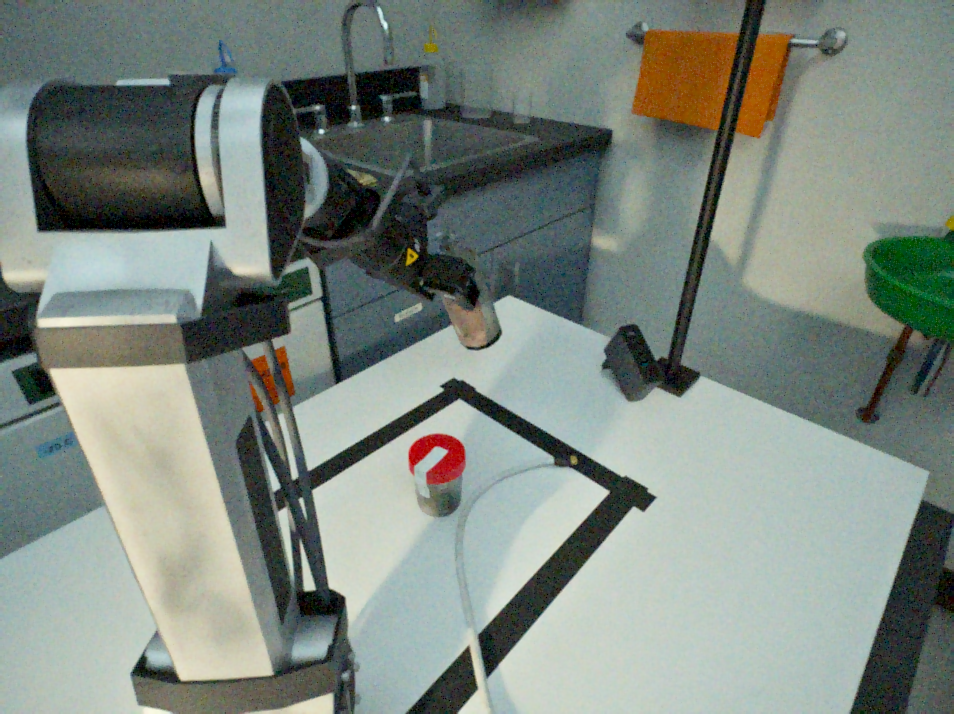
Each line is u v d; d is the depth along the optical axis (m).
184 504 0.206
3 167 0.185
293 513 0.284
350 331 0.995
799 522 0.563
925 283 0.944
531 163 1.169
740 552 0.532
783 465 0.631
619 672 0.438
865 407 1.221
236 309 0.191
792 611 0.481
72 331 0.173
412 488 0.601
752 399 0.733
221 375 0.197
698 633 0.465
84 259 0.187
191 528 0.212
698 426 0.687
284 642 0.260
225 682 0.254
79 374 0.179
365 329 1.020
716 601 0.489
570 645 0.456
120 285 0.183
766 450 0.651
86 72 1.088
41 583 0.503
